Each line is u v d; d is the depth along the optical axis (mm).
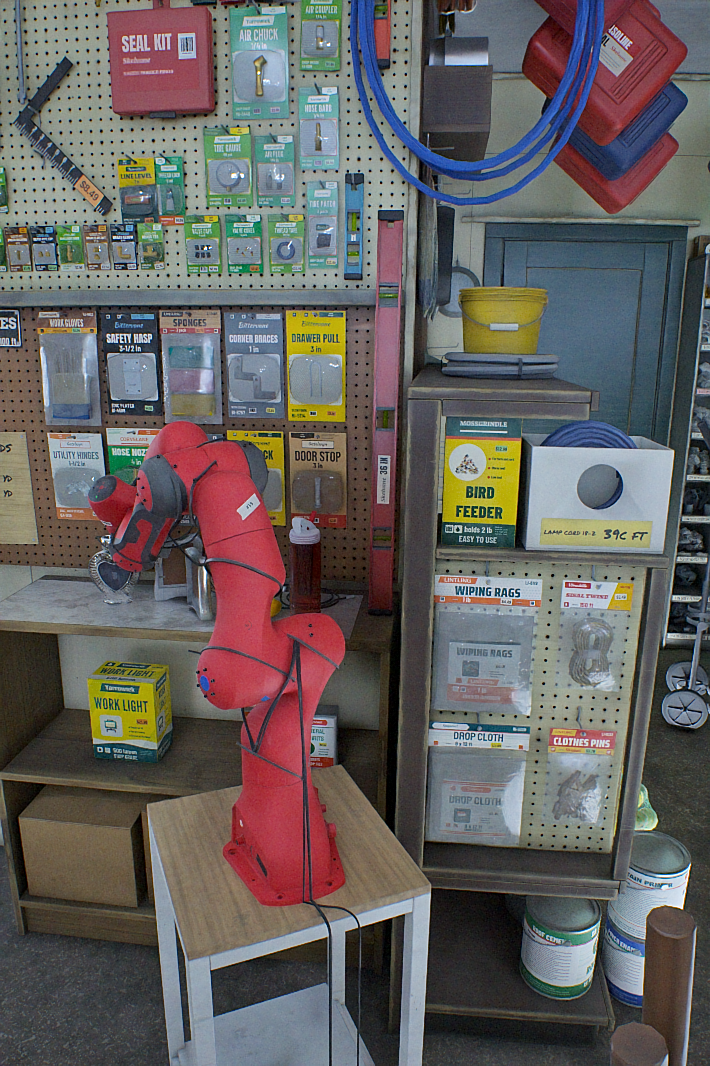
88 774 1833
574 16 1825
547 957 1660
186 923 1078
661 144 2627
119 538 1532
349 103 1671
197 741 1999
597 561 1369
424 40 2057
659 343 3819
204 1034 1069
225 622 1123
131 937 1946
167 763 1891
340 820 1325
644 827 2364
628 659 1498
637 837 1806
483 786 1527
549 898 1733
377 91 1568
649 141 2354
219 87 1690
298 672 1094
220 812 1342
